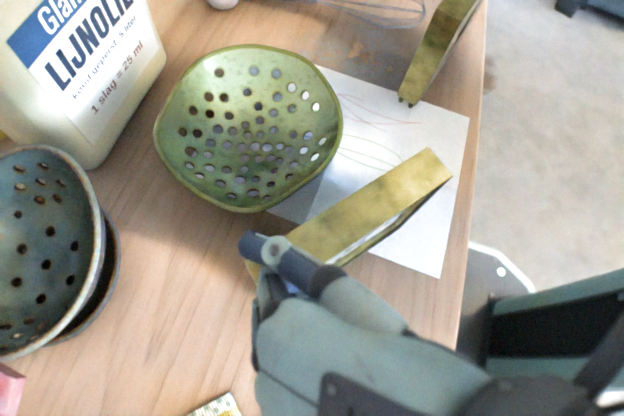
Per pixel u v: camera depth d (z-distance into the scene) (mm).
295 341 124
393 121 451
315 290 144
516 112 1608
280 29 514
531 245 1314
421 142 439
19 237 331
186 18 513
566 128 1587
